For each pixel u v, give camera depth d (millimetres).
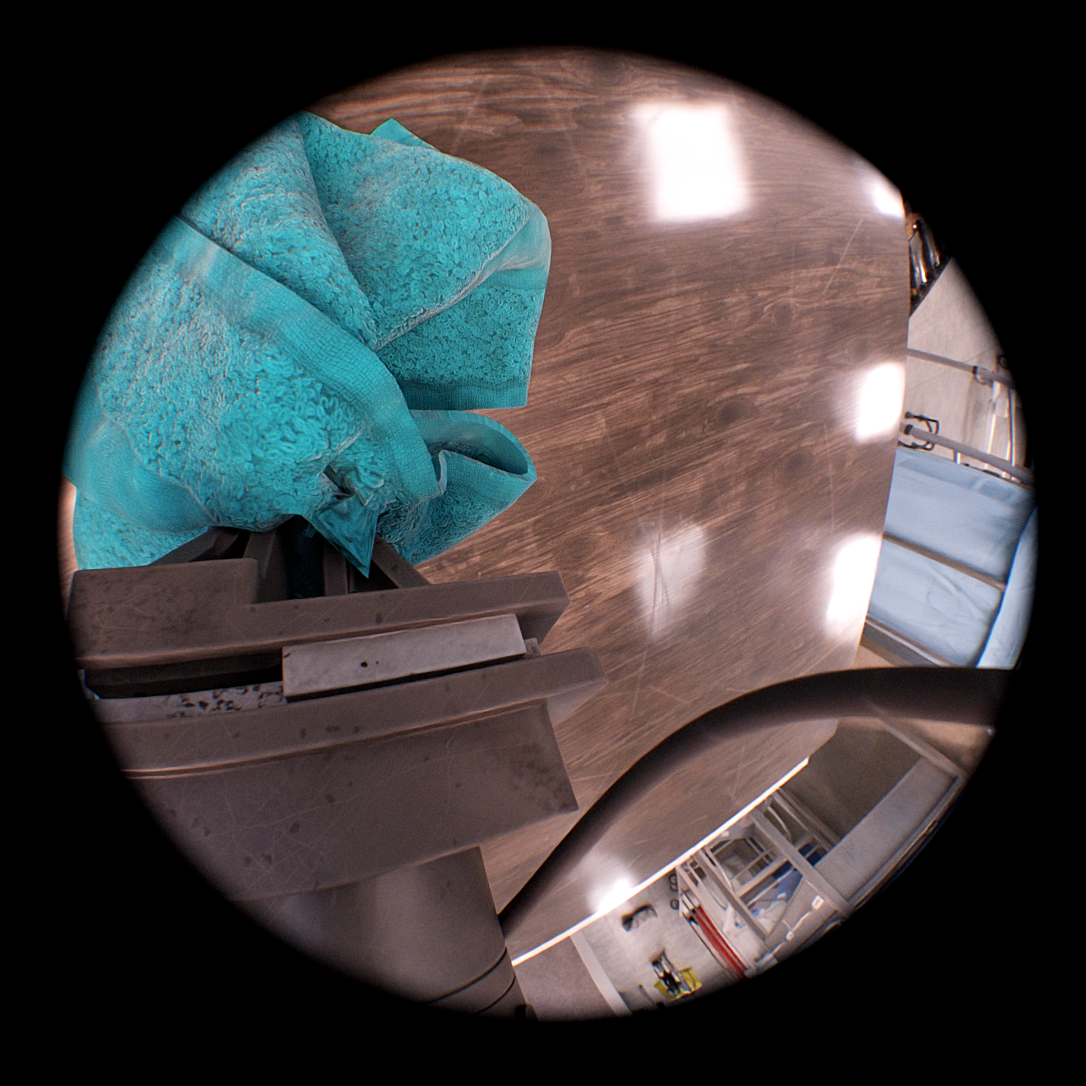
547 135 155
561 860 66
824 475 319
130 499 84
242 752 52
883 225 253
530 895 69
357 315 94
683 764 55
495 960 59
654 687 323
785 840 890
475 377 171
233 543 89
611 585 262
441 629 75
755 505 294
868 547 399
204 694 60
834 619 423
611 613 272
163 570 62
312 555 108
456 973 51
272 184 89
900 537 831
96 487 85
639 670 307
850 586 412
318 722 57
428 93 131
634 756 350
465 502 134
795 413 278
